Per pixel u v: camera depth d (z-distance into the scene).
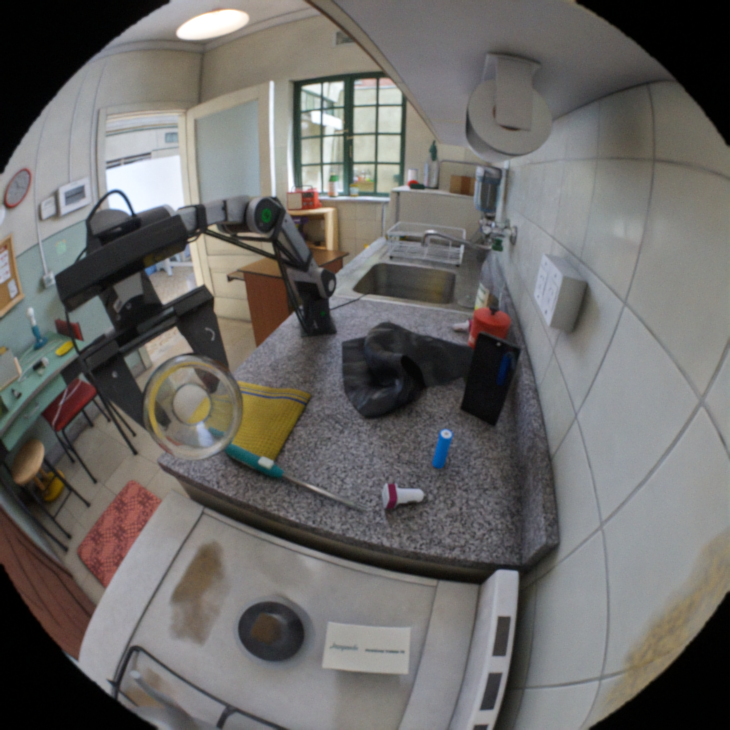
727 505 0.069
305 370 0.651
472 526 0.374
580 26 0.066
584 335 0.335
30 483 0.989
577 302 0.351
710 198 0.088
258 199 0.416
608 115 0.205
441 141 1.178
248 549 0.376
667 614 0.075
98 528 1.006
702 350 0.123
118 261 0.178
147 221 0.271
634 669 0.062
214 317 0.270
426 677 0.234
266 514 0.398
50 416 1.016
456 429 0.522
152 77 1.127
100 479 1.261
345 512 0.394
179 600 0.290
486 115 0.256
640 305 0.210
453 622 0.295
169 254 0.223
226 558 0.359
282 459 0.463
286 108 1.741
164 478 1.357
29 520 0.770
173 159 2.360
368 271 1.177
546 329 0.494
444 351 0.611
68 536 0.888
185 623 0.264
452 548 0.349
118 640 0.194
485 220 0.836
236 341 2.471
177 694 0.162
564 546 0.264
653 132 0.132
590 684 0.094
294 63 1.490
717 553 0.059
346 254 1.905
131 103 1.121
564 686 0.123
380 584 0.348
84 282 0.159
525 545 0.330
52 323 1.201
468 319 0.858
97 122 0.941
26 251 0.851
